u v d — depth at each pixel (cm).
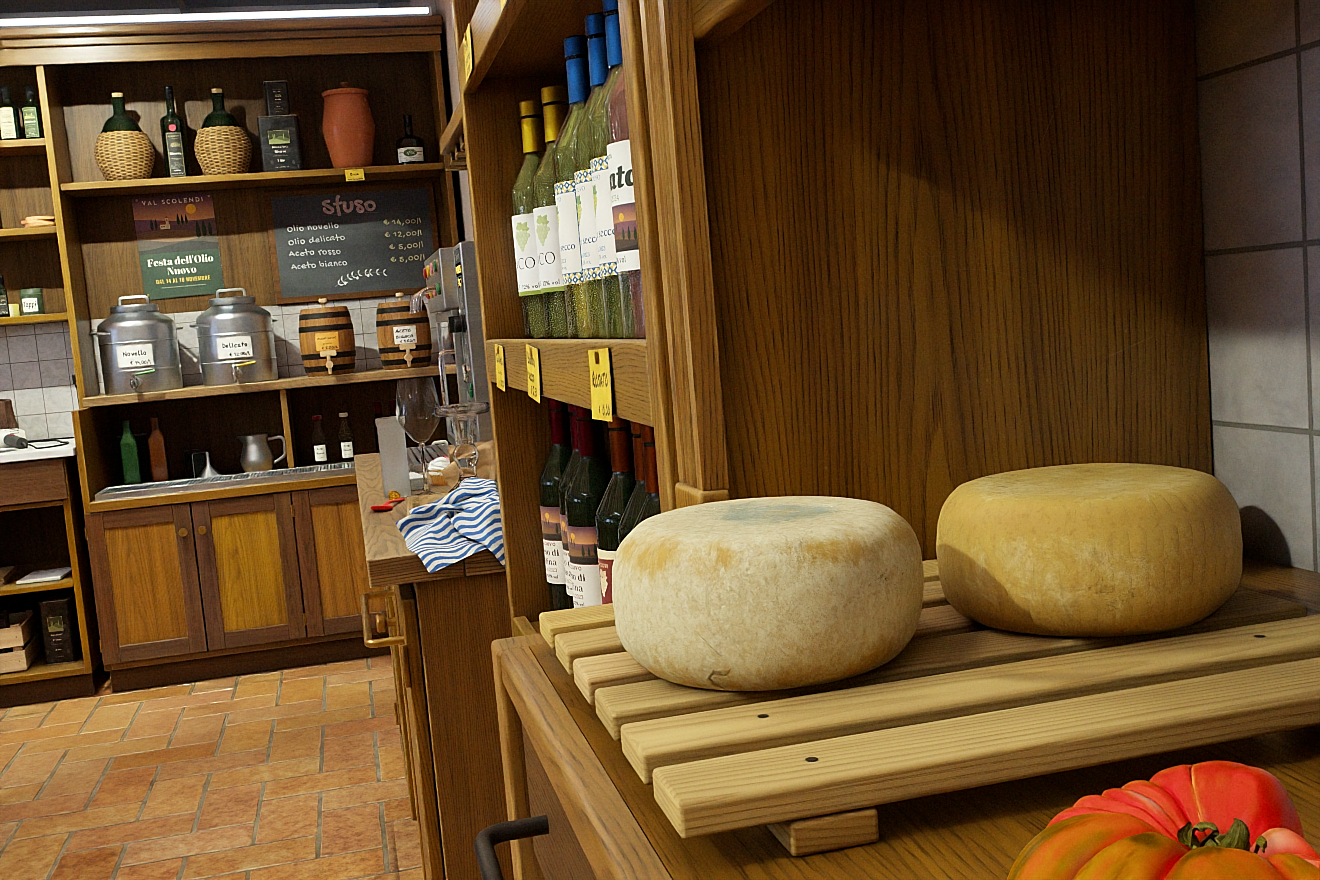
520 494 173.4
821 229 72.9
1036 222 76.0
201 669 478.1
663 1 67.6
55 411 510.3
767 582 48.8
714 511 57.0
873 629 50.0
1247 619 56.0
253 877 297.1
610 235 111.4
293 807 339.7
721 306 71.9
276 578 476.7
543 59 159.2
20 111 499.1
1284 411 73.6
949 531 57.5
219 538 470.8
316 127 525.2
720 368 72.1
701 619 49.6
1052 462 77.4
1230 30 74.6
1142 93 77.0
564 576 167.3
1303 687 45.8
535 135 163.5
